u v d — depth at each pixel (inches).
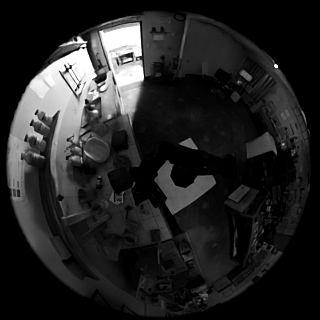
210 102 74.31
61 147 15.40
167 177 27.40
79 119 26.18
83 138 25.57
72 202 14.91
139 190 9.80
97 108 27.87
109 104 28.34
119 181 6.49
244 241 32.14
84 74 23.91
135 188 10.32
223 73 47.91
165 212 48.92
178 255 20.74
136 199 10.10
